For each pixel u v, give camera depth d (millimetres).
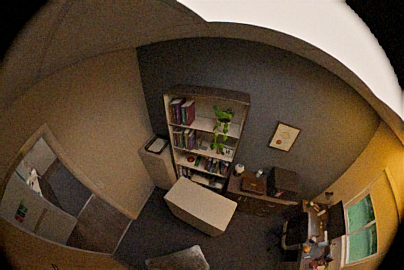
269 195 1429
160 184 2261
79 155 826
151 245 1625
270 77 840
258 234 1704
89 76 670
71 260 445
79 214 1792
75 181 2398
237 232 1781
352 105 477
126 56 929
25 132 266
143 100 1496
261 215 1857
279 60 687
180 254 1305
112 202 1339
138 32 412
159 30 464
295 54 569
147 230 1812
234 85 1041
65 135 644
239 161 1744
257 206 1658
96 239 1513
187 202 1354
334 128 780
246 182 1566
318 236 872
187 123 1258
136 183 1826
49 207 1026
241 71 914
